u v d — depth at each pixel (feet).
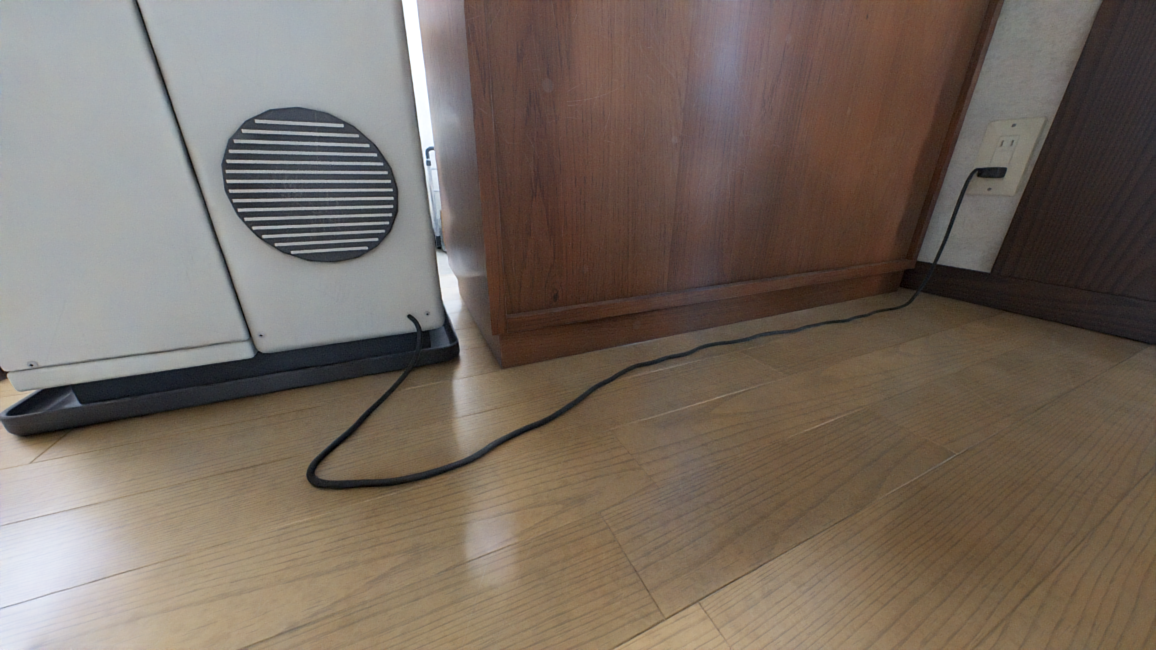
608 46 1.235
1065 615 0.658
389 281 1.385
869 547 0.778
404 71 1.199
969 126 2.221
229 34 1.011
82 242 1.026
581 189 1.362
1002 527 0.825
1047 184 1.962
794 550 0.771
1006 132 2.076
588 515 0.848
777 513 0.855
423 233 1.379
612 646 0.611
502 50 1.113
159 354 1.178
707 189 1.597
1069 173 1.892
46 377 1.085
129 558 0.739
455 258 2.011
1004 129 2.081
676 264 1.663
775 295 2.010
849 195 1.999
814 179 1.847
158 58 0.980
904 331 1.879
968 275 2.302
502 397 1.289
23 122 0.916
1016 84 2.031
